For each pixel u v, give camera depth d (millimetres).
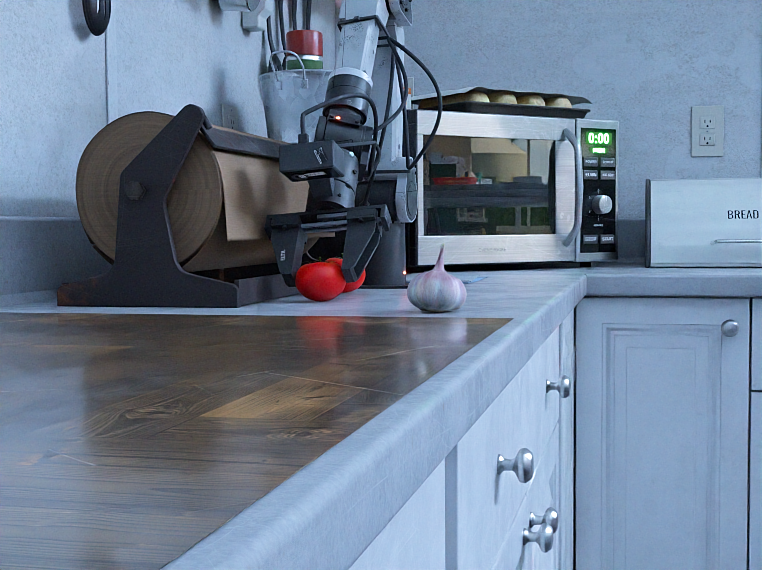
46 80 1393
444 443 574
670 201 2258
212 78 1925
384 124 1440
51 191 1406
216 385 599
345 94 1331
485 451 887
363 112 1412
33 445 436
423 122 2011
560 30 2555
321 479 378
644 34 2512
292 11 2329
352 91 1409
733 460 1931
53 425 480
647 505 1970
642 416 1963
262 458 408
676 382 1946
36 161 1371
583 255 2227
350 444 438
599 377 1976
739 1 2461
